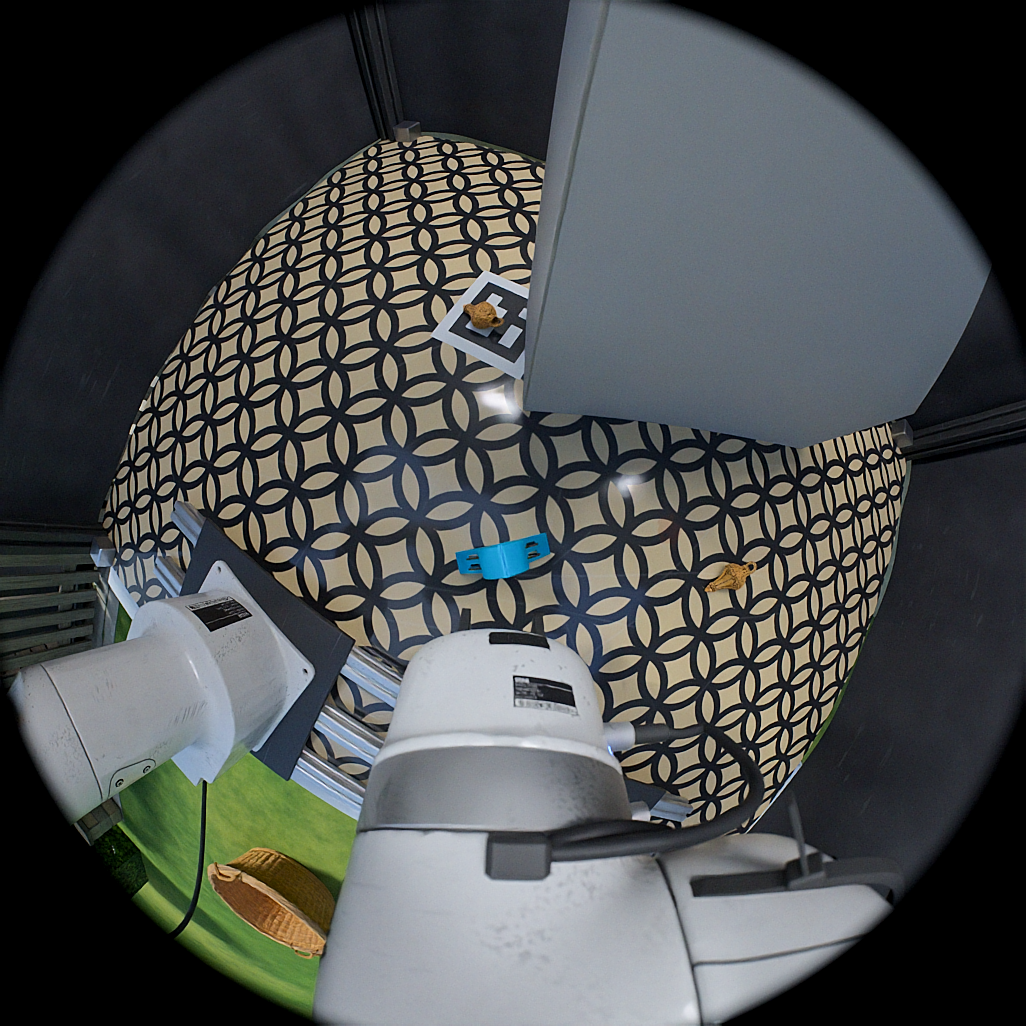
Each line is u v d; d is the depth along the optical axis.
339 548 0.252
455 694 0.093
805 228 0.056
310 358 0.258
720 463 0.272
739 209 0.060
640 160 0.055
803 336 0.110
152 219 0.121
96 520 0.230
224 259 0.239
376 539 0.254
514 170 0.281
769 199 0.052
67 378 0.126
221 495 0.248
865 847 0.114
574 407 0.251
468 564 0.236
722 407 0.215
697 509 0.268
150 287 0.172
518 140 0.264
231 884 0.653
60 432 0.138
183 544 0.243
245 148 0.148
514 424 0.264
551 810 0.053
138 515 0.240
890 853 0.084
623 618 0.261
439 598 0.255
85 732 0.051
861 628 0.275
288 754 0.214
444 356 0.264
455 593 0.255
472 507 0.259
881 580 0.280
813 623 0.271
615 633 0.260
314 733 0.242
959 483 0.197
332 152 0.246
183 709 0.121
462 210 0.274
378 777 0.066
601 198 0.072
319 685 0.220
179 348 0.251
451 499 0.259
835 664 0.271
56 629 0.634
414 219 0.271
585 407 0.249
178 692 0.122
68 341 0.108
